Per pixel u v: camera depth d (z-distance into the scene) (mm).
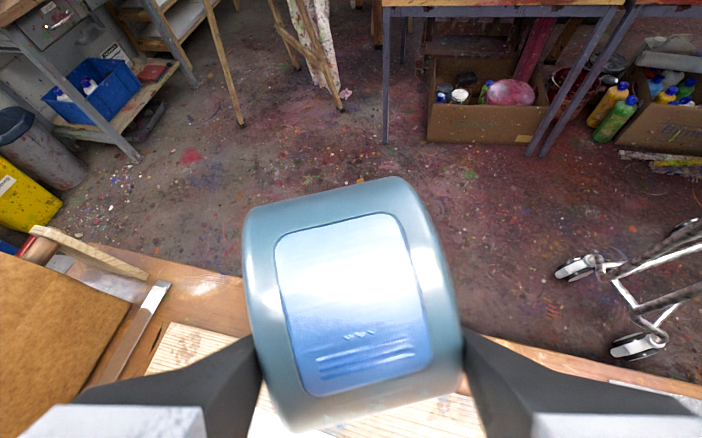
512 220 1406
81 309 382
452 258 1341
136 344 424
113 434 67
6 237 1679
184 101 2163
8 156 1553
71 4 1411
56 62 1866
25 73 1734
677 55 1407
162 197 1710
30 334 336
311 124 1895
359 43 2312
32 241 1573
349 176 1646
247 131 1924
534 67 1568
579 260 1176
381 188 132
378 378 109
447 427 333
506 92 1570
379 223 114
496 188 1506
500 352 102
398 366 109
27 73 1743
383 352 106
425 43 2008
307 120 1918
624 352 1025
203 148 1885
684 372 1040
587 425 66
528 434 73
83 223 1672
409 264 107
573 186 1466
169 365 399
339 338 104
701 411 325
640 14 990
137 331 431
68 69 1933
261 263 110
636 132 1481
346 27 2454
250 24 2650
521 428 76
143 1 1757
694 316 1125
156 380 87
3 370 317
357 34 2382
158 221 1624
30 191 1593
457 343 111
